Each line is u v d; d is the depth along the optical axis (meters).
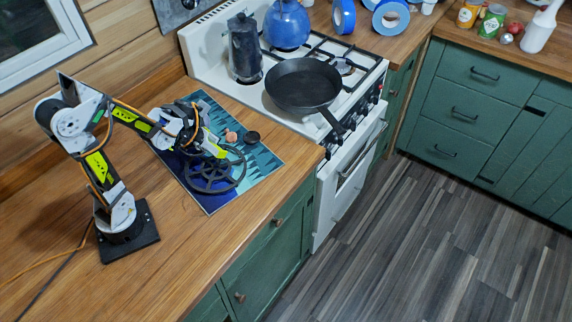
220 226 0.964
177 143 0.929
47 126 0.632
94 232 0.955
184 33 1.220
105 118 1.160
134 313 0.827
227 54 1.431
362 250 1.884
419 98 1.873
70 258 0.906
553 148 1.624
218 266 0.895
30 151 1.025
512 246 1.893
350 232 1.948
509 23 1.567
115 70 1.133
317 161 1.120
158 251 0.921
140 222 0.928
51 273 0.886
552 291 1.747
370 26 1.558
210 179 1.027
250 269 1.145
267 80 1.224
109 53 1.097
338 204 1.665
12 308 0.835
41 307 0.836
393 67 1.417
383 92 1.529
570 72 1.359
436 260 1.848
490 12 1.425
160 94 1.292
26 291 0.859
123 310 0.831
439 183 2.144
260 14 1.484
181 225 0.966
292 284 1.775
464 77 1.654
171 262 0.902
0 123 0.932
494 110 1.670
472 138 1.838
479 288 1.758
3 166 0.989
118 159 1.108
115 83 1.155
